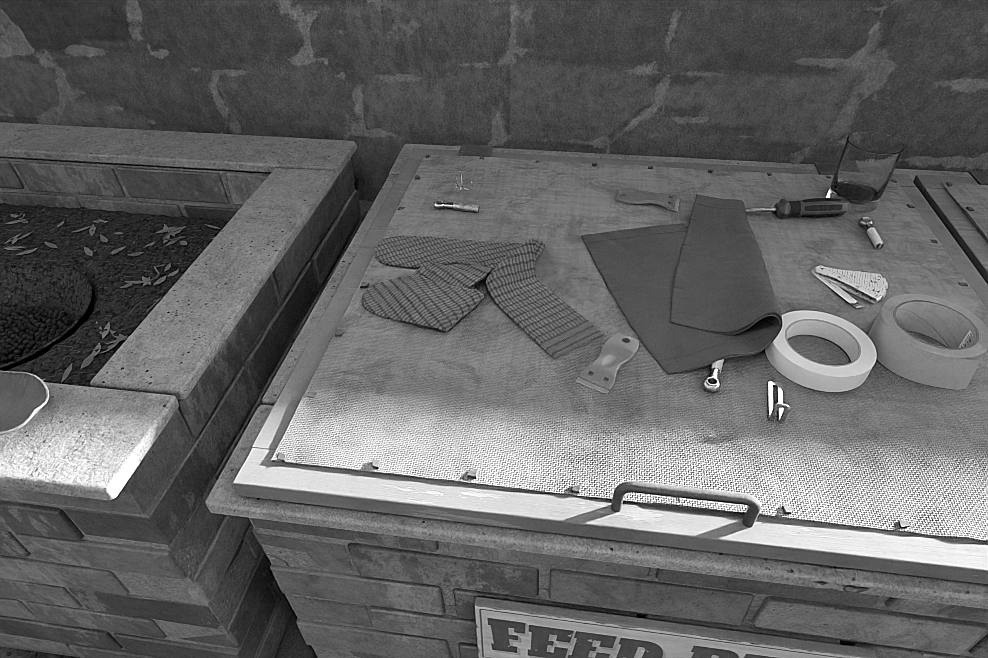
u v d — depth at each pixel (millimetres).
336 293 846
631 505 595
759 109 1208
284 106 1328
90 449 684
